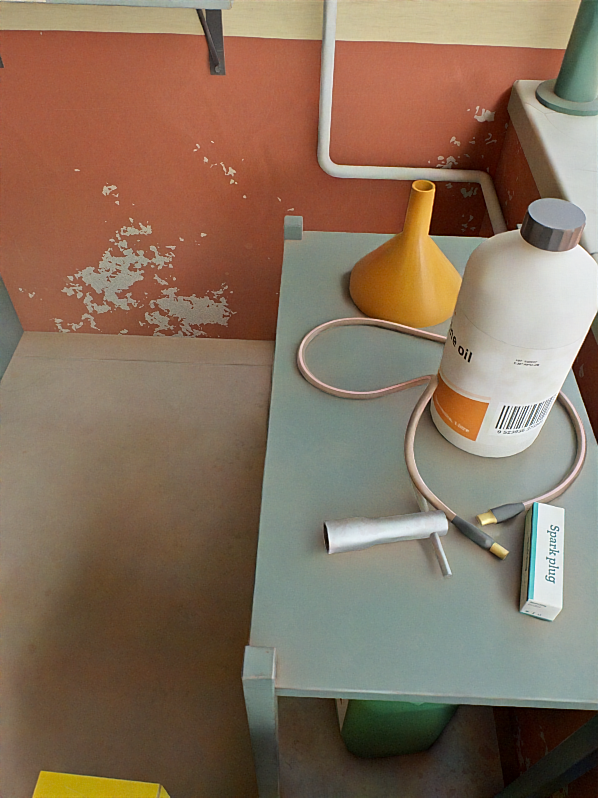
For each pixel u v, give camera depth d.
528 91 0.970
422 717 0.689
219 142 1.099
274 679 0.427
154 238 1.250
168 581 1.061
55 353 1.405
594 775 0.661
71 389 1.337
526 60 0.982
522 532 0.519
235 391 1.341
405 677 0.443
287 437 0.579
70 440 1.249
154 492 1.174
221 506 1.157
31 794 0.859
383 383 0.624
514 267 0.449
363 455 0.567
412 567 0.497
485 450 0.557
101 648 0.988
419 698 0.442
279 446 0.572
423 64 0.992
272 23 0.957
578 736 0.548
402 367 0.639
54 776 0.625
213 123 1.075
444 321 0.685
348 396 0.606
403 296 0.665
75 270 1.316
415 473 0.519
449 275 0.681
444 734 0.833
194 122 1.074
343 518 0.525
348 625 0.466
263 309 1.375
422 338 0.667
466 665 0.449
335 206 1.183
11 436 1.253
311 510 0.529
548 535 0.491
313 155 1.110
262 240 1.244
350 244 0.773
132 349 1.417
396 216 1.193
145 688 0.950
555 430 0.590
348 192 1.160
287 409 0.601
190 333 1.436
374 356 0.649
